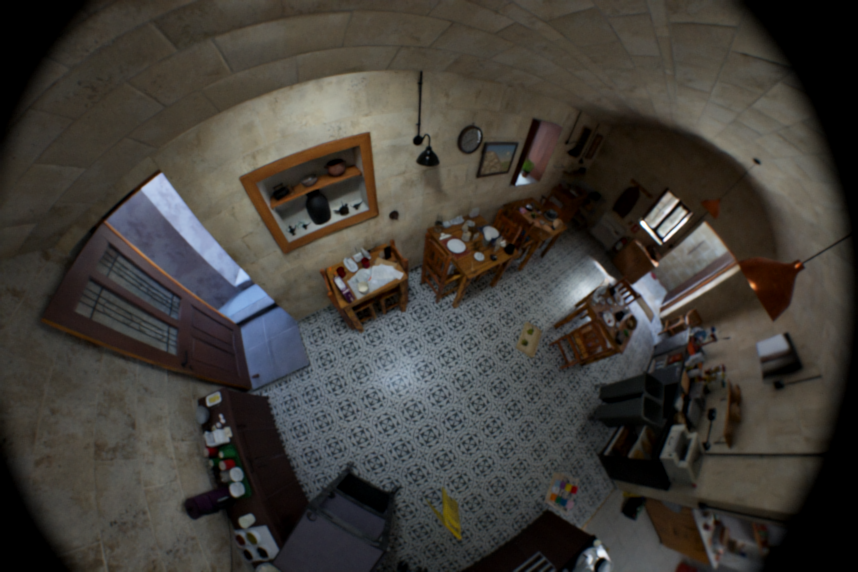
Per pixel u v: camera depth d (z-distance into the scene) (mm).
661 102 566
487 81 1039
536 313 2610
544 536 938
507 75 943
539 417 1912
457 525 1034
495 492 1496
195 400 1099
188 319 1270
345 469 1486
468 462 1700
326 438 1779
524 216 2311
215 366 1425
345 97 840
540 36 430
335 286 1845
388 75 817
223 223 1006
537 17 304
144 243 987
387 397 2057
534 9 262
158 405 693
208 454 837
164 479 429
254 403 1579
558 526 957
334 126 969
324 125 931
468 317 2562
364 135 1102
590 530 997
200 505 485
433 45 595
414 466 1683
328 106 841
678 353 1579
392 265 1973
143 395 601
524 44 530
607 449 1484
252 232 1215
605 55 395
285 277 1753
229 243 1143
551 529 973
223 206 926
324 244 1730
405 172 1548
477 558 1051
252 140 753
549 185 2825
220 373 1447
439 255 1984
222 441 939
